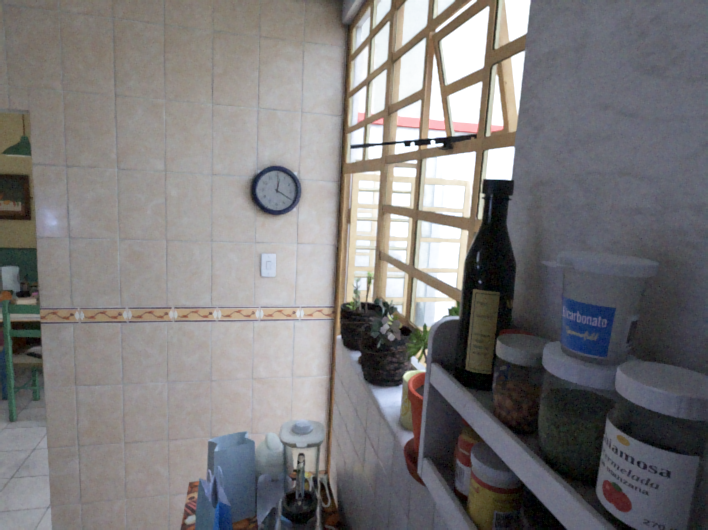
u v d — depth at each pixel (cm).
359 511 128.2
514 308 58.0
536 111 54.2
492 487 45.8
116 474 225.0
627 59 41.4
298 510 121.8
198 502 125.9
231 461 135.6
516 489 45.7
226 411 232.2
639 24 40.2
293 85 213.7
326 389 242.4
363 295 364.9
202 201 213.1
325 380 241.4
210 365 226.7
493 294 49.9
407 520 91.5
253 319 227.6
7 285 406.2
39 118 193.2
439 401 57.6
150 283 214.0
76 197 201.2
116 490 226.3
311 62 213.8
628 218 41.0
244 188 216.3
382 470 108.1
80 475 221.3
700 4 34.8
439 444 58.7
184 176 209.6
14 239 485.3
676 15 36.7
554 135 51.0
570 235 48.2
